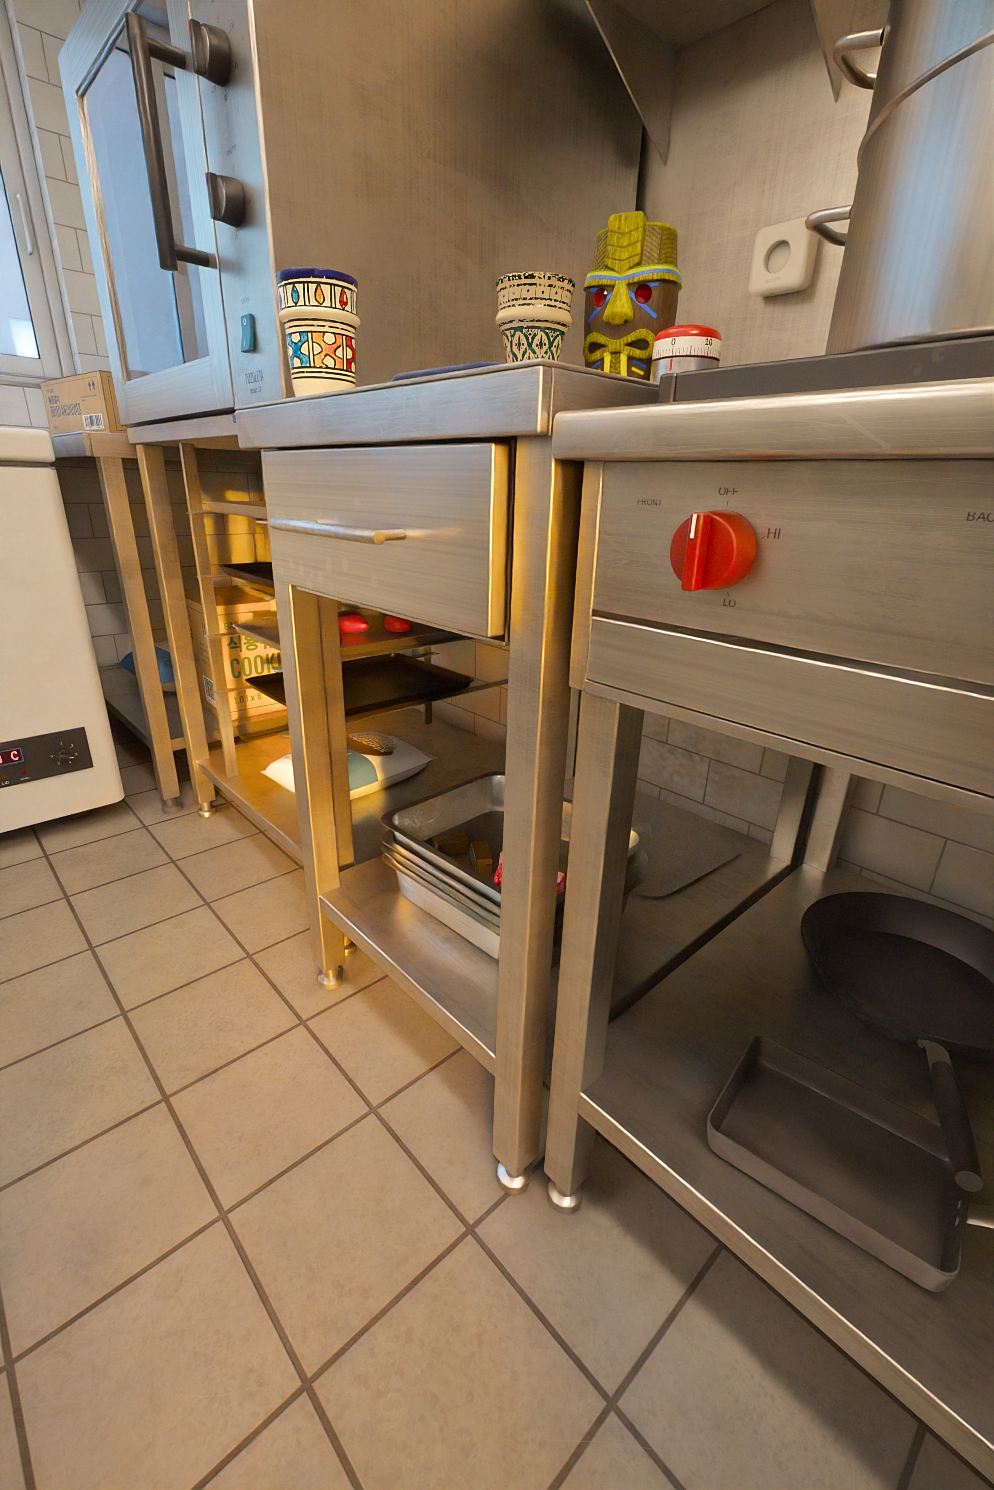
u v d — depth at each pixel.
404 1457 0.553
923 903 0.906
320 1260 0.691
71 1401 0.581
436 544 0.546
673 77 1.003
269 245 0.733
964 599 0.317
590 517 0.470
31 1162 0.781
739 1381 0.606
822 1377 0.611
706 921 0.949
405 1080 0.902
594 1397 0.593
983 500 0.303
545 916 0.623
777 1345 0.633
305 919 1.227
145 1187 0.757
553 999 0.797
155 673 1.478
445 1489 0.536
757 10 0.906
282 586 0.822
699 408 0.357
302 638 0.842
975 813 0.942
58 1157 0.787
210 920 1.217
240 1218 0.728
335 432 0.608
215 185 0.738
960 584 0.317
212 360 0.906
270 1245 0.703
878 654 0.351
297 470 0.689
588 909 0.585
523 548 0.499
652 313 0.619
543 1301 0.662
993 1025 0.757
